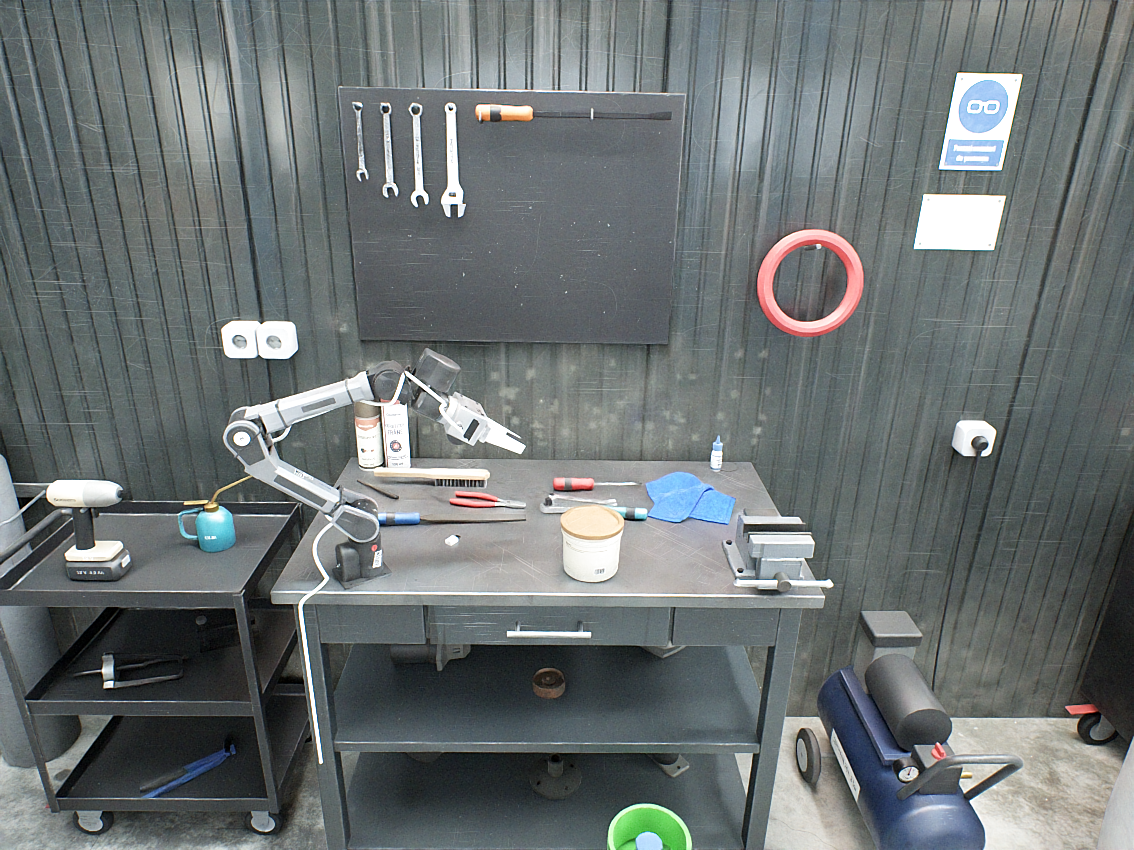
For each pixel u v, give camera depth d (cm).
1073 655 238.4
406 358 199.4
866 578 226.8
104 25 169.6
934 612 231.7
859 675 209.3
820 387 203.9
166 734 216.9
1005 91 176.7
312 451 209.0
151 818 206.9
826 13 170.5
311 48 171.8
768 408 206.0
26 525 216.5
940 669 239.8
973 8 170.5
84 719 239.6
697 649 199.9
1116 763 230.9
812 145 180.9
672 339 198.4
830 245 184.0
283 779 198.3
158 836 201.8
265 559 184.0
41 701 179.9
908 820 174.8
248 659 175.4
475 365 200.4
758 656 237.1
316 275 191.0
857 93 176.8
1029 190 185.4
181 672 193.6
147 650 203.4
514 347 198.7
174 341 196.9
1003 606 231.2
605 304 193.5
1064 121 179.6
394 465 199.1
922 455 211.8
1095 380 204.1
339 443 208.2
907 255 191.0
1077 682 242.5
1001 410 207.0
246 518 207.6
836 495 216.2
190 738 215.7
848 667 219.7
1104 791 221.2
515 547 166.1
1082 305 196.3
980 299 195.4
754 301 194.9
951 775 174.9
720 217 186.9
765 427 208.0
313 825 205.8
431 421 206.2
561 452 210.1
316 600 150.1
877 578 226.8
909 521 219.7
